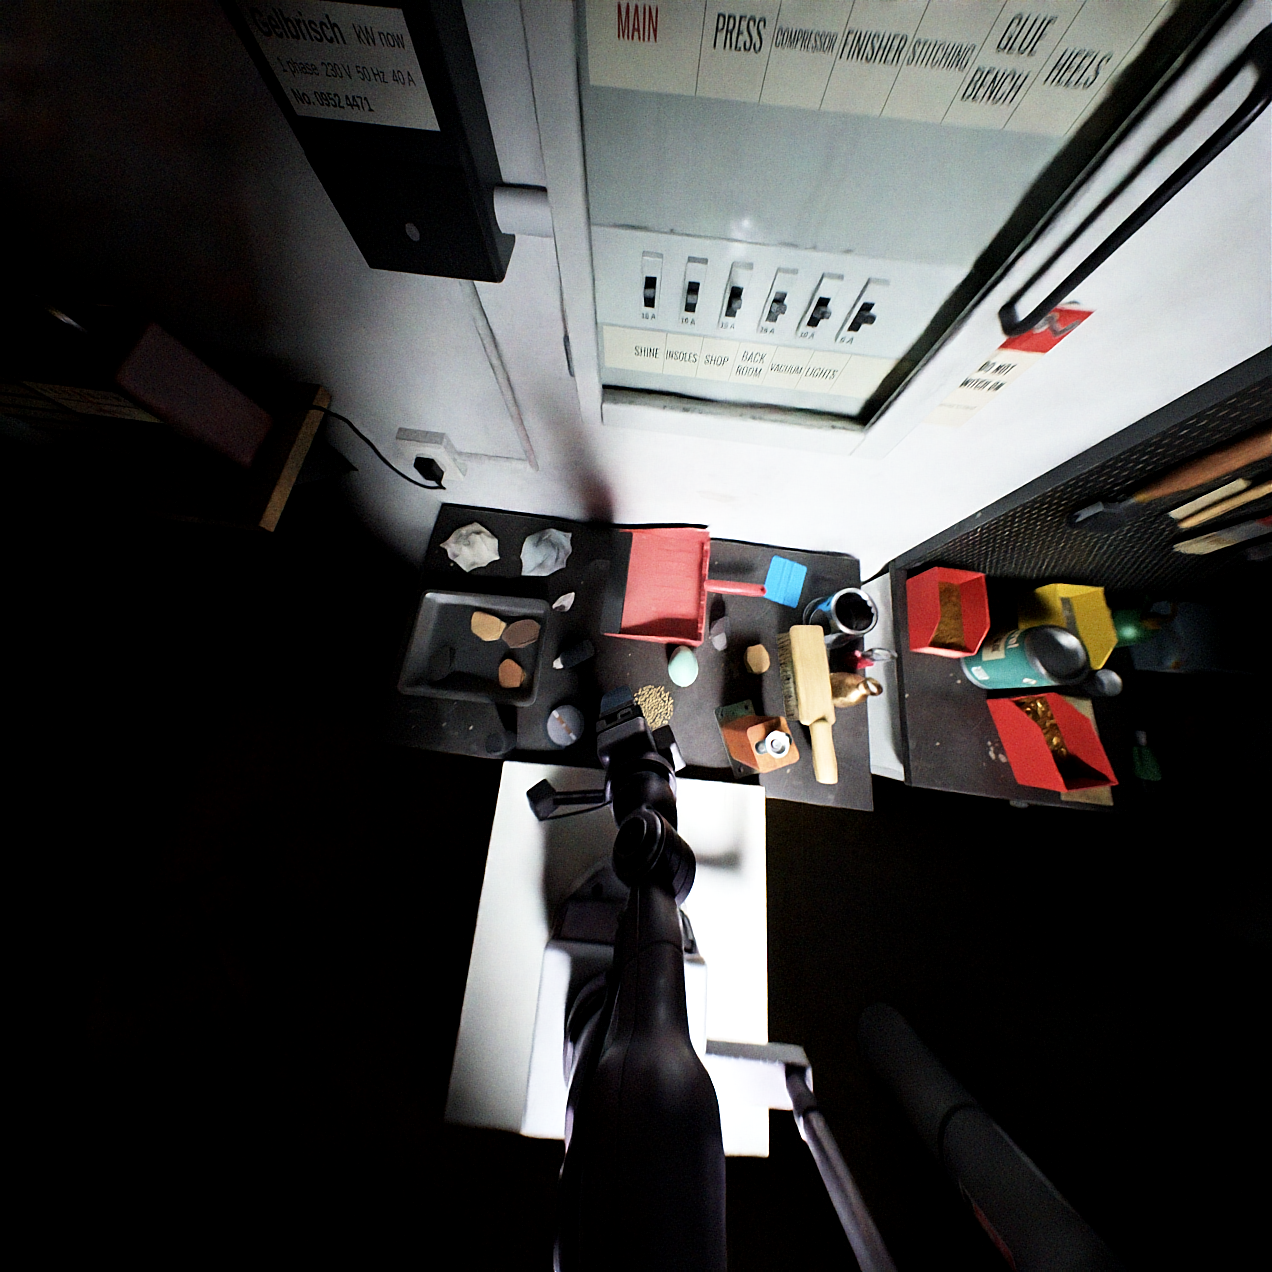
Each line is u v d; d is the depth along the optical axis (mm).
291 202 314
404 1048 1193
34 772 1007
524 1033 524
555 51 168
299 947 1260
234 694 1480
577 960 405
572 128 190
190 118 273
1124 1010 1260
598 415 375
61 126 286
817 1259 1083
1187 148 171
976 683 694
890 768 727
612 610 717
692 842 594
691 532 730
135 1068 1167
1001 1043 1228
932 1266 1084
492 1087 508
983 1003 1257
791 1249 1088
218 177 304
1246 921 1156
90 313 340
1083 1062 1219
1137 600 750
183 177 307
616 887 536
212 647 1123
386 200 256
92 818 1147
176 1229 1073
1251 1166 1158
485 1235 1082
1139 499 446
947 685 695
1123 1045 1234
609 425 386
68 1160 1107
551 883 575
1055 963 1292
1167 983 1279
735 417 360
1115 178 182
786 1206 1112
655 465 584
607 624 710
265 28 195
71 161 307
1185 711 685
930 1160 1147
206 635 1105
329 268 362
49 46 248
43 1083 1153
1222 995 1272
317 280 374
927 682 696
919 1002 1254
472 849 1350
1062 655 589
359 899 1301
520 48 224
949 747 665
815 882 1344
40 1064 1165
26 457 469
